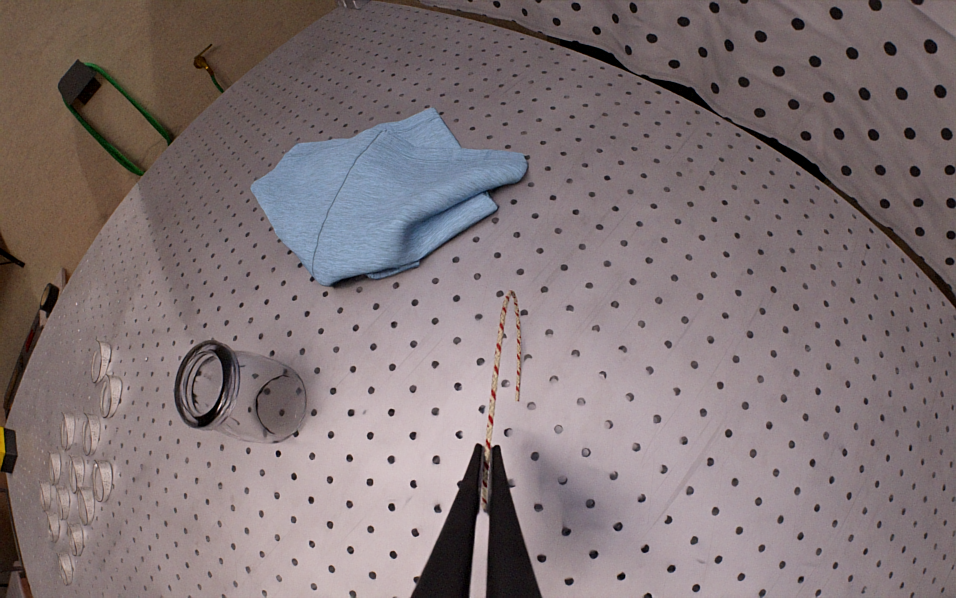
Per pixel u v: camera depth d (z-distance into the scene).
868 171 0.242
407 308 0.304
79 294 0.419
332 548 0.240
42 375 0.378
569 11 0.375
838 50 0.193
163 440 0.293
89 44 0.628
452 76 0.415
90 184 0.930
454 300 0.306
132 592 0.230
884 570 0.156
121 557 0.247
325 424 0.277
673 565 0.207
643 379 0.255
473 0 0.457
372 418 0.274
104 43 0.678
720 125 0.331
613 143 0.338
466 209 0.312
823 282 0.256
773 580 0.183
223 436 0.286
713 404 0.240
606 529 0.222
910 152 0.189
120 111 0.894
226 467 0.274
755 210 0.290
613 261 0.292
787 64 0.240
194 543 0.250
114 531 0.259
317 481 0.261
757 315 0.257
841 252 0.261
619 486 0.231
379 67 0.452
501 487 0.143
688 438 0.235
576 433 0.249
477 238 0.322
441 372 0.280
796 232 0.276
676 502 0.220
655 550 0.211
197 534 0.253
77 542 0.245
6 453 0.301
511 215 0.322
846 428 0.211
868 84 0.190
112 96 0.831
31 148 0.624
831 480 0.203
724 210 0.294
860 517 0.181
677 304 0.271
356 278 0.323
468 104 0.388
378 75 0.444
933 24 0.099
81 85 0.651
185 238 0.394
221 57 1.118
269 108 0.468
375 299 0.312
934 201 0.194
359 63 0.467
